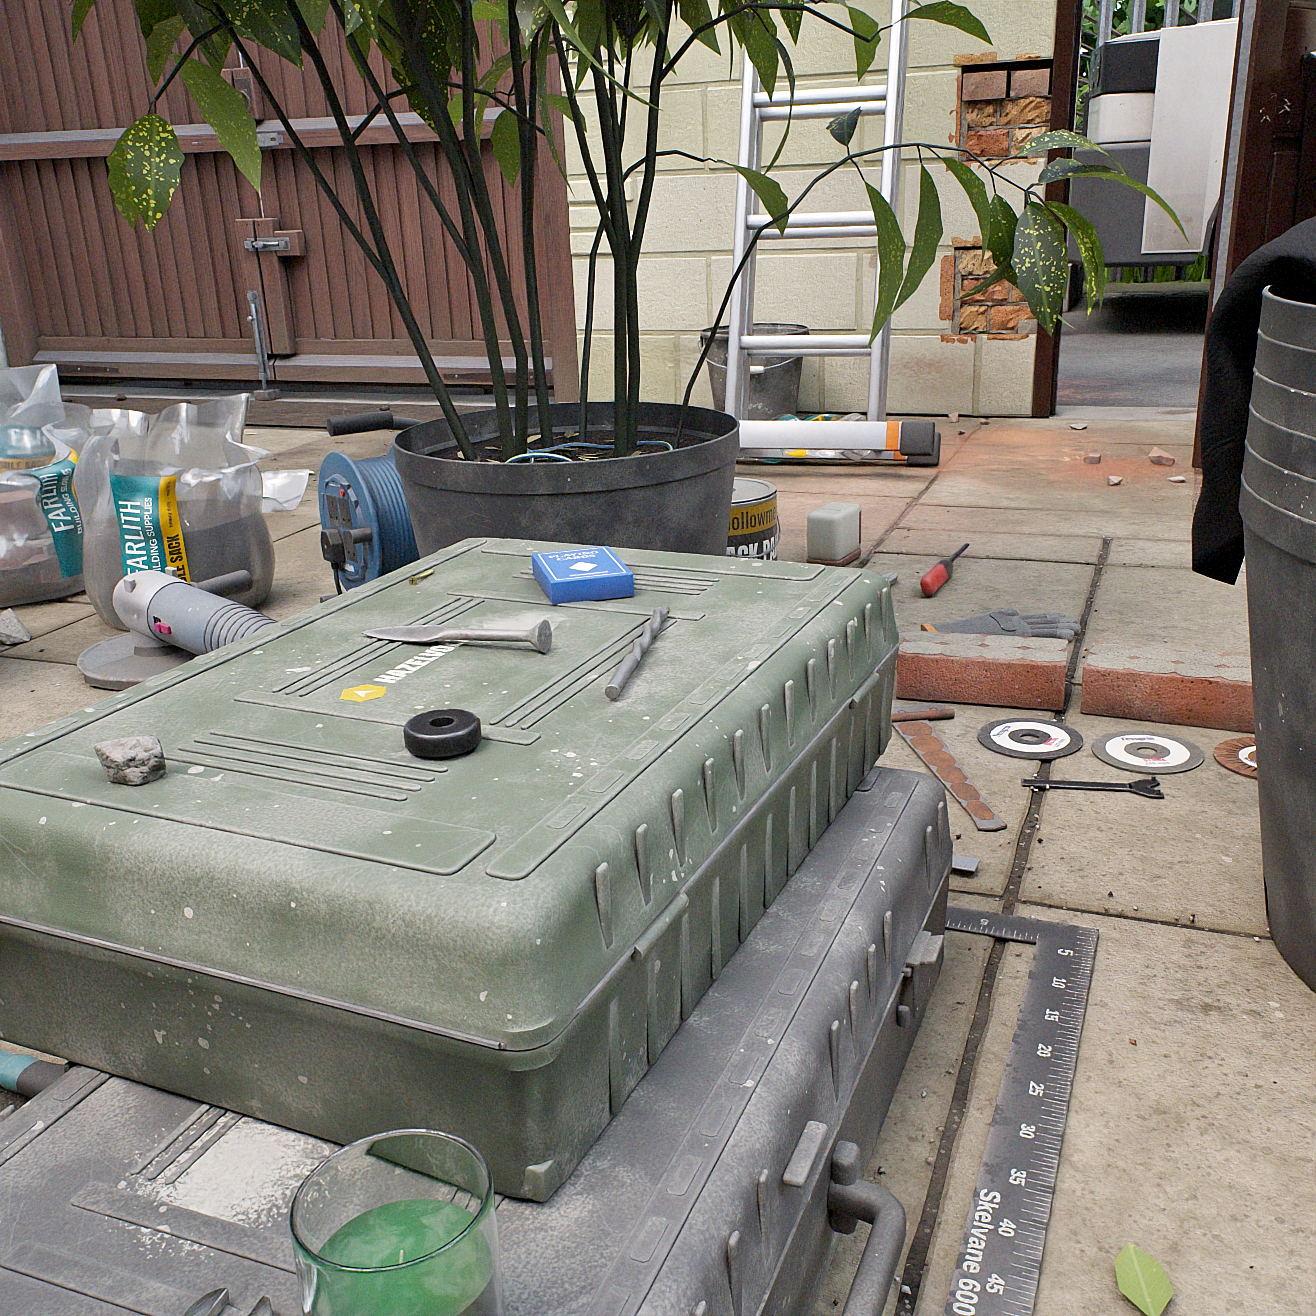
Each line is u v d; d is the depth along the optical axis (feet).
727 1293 2.117
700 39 6.318
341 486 6.846
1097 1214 2.959
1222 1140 3.163
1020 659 5.645
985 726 5.503
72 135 15.133
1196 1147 3.145
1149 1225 2.925
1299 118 9.443
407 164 13.913
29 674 6.598
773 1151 2.328
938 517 8.933
